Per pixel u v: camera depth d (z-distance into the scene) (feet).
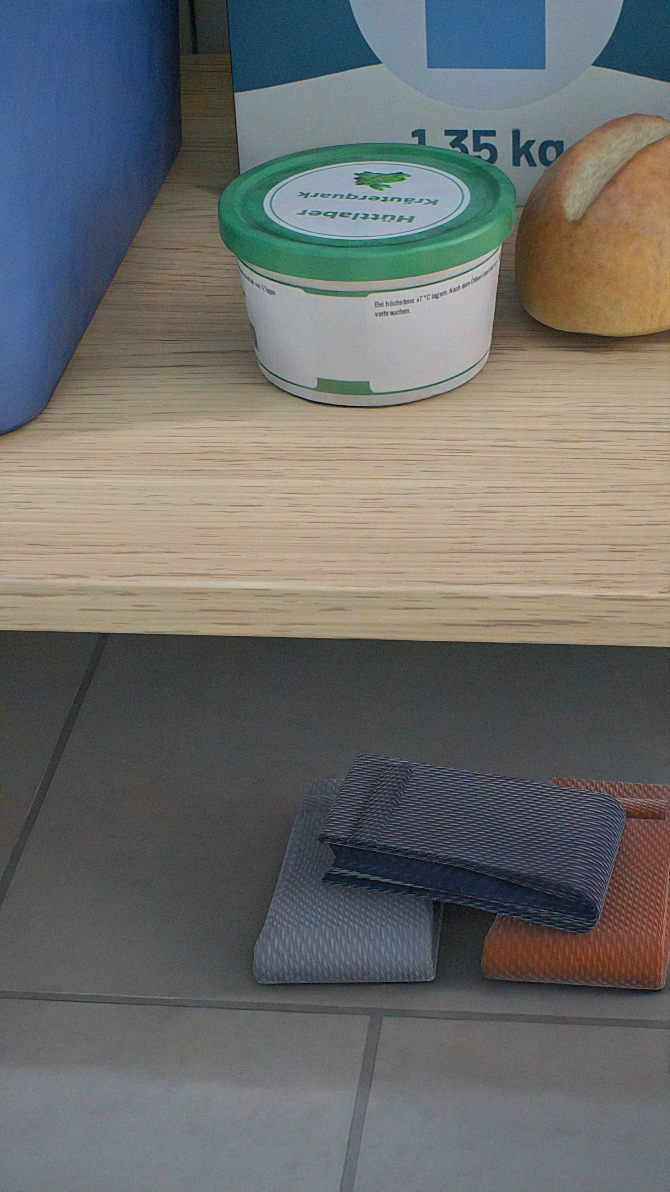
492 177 2.436
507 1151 2.478
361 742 3.147
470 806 2.781
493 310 2.444
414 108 2.813
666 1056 2.591
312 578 2.113
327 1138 2.508
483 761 3.094
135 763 3.131
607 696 3.212
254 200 2.421
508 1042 2.623
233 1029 2.665
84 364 2.530
